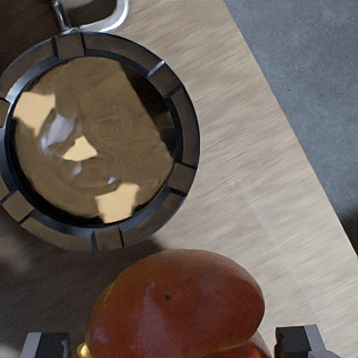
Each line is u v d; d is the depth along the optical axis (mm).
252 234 262
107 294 217
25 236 261
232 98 250
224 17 244
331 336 272
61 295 266
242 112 252
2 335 270
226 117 252
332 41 1221
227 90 250
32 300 266
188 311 198
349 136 1260
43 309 267
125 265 264
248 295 209
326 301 268
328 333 271
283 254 264
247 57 247
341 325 271
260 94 250
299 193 259
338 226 262
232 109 251
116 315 205
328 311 269
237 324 199
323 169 1273
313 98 1244
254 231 261
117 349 199
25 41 245
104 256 263
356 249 1309
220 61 247
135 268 220
